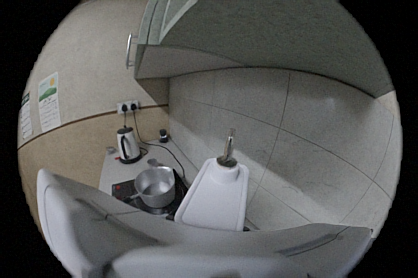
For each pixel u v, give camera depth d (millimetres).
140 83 769
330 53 62
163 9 112
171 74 649
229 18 76
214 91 457
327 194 171
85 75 444
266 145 317
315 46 70
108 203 50
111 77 603
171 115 967
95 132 679
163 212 373
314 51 82
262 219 360
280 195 294
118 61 576
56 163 426
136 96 797
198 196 119
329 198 165
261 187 353
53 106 301
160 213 366
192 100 620
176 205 413
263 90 286
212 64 343
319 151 192
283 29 70
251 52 178
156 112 956
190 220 93
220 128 474
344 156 137
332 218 145
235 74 350
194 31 115
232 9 59
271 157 309
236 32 108
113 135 795
